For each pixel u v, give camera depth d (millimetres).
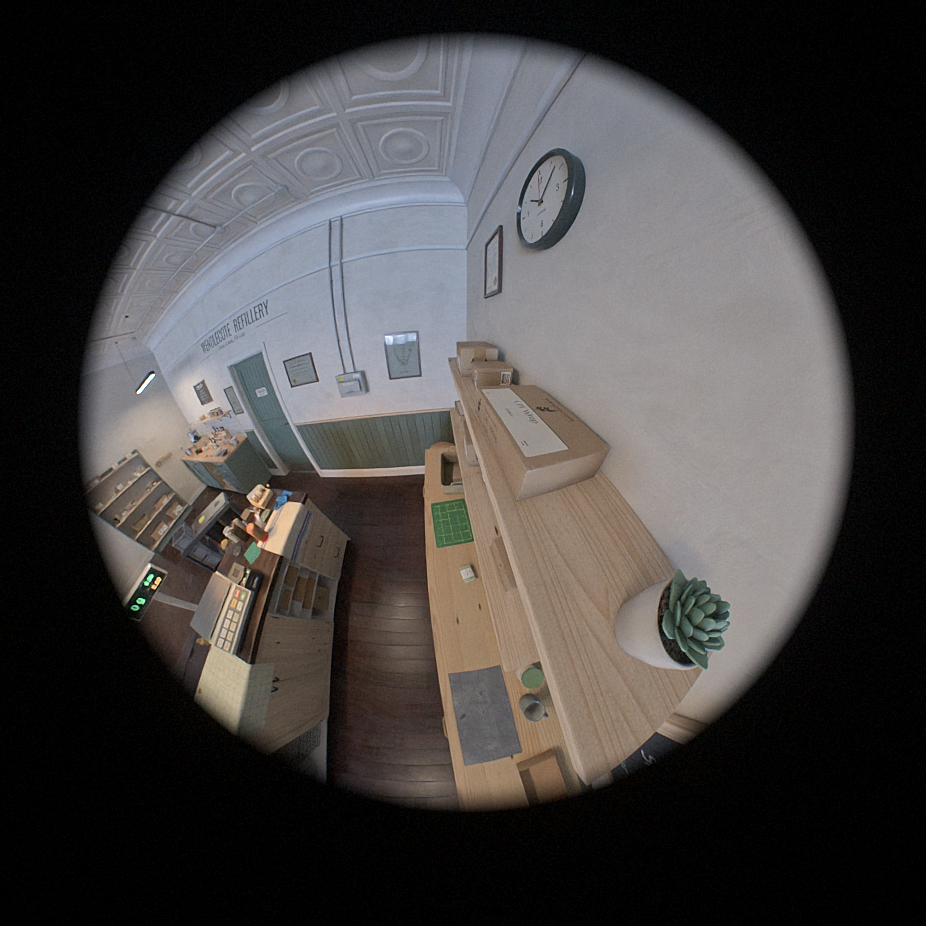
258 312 818
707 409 78
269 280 703
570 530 176
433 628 419
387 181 472
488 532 497
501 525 200
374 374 1555
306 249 701
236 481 1175
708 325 58
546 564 144
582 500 213
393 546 1459
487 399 340
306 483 1962
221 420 1154
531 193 201
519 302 490
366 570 1180
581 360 291
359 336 1326
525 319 478
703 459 82
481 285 859
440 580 626
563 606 99
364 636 628
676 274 69
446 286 1242
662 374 134
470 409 450
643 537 137
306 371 1339
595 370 260
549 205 180
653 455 156
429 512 967
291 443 1847
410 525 1697
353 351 1385
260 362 1163
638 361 169
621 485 211
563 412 302
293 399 1451
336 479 2133
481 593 572
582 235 173
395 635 703
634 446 190
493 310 741
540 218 226
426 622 848
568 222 175
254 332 901
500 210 402
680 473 111
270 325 952
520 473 205
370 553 1346
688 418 103
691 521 82
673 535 101
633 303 147
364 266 987
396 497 2006
